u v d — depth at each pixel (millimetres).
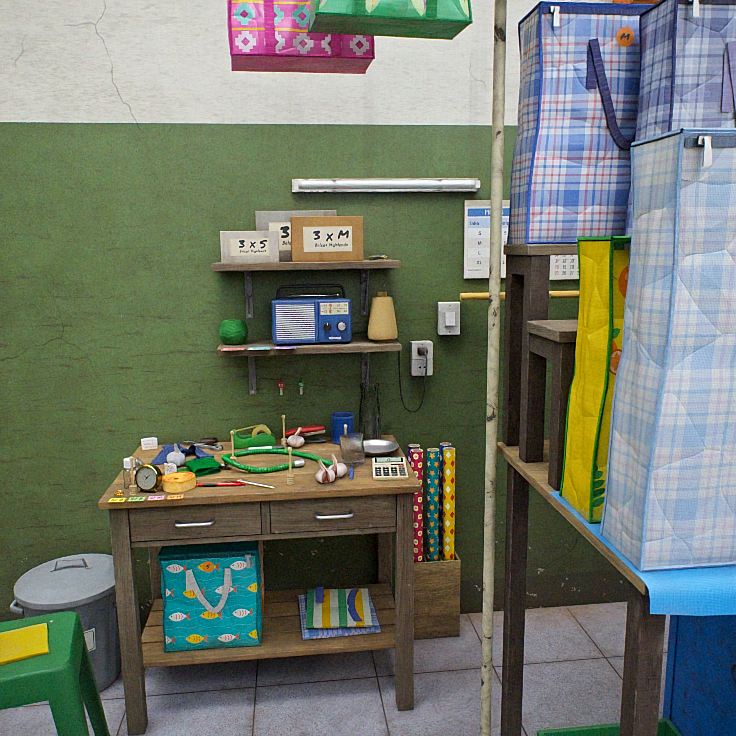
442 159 2325
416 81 2271
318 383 2413
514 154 1408
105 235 2243
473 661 2338
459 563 2434
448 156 2326
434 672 2281
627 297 977
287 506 1942
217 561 2042
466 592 2624
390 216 2339
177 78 2184
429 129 2303
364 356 2410
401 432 2480
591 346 1084
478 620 2591
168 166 2228
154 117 2197
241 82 2209
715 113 1169
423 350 2355
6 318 2253
